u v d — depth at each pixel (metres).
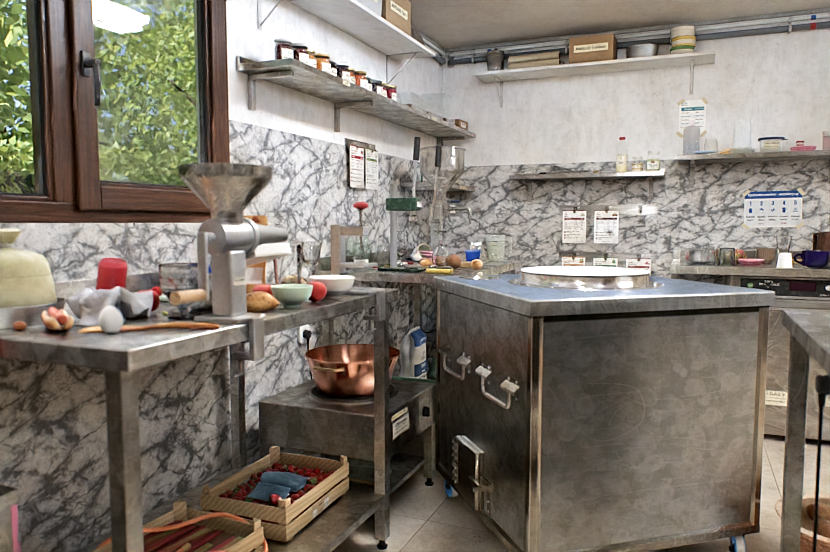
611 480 1.970
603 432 1.948
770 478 2.875
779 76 3.735
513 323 1.970
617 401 1.954
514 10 3.670
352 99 3.052
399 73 3.845
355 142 3.357
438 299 2.621
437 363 2.649
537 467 1.886
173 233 2.200
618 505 1.985
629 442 1.978
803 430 1.649
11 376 1.687
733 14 3.738
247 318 1.449
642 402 1.980
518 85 4.313
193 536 1.739
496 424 2.110
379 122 3.621
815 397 3.242
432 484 2.793
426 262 3.092
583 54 3.925
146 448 2.121
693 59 3.742
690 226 3.975
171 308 1.691
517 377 1.953
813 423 3.267
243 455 2.466
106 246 1.949
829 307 3.168
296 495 2.053
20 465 1.718
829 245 3.287
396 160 3.842
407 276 2.847
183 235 2.244
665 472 2.026
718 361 2.052
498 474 2.104
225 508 1.945
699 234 3.959
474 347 2.275
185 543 1.699
